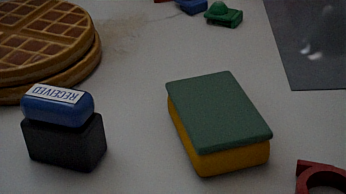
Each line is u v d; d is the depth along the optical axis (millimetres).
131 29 622
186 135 414
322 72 520
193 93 441
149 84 522
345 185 390
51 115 392
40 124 408
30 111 399
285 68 530
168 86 453
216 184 400
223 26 617
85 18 567
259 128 397
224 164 397
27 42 528
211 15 616
